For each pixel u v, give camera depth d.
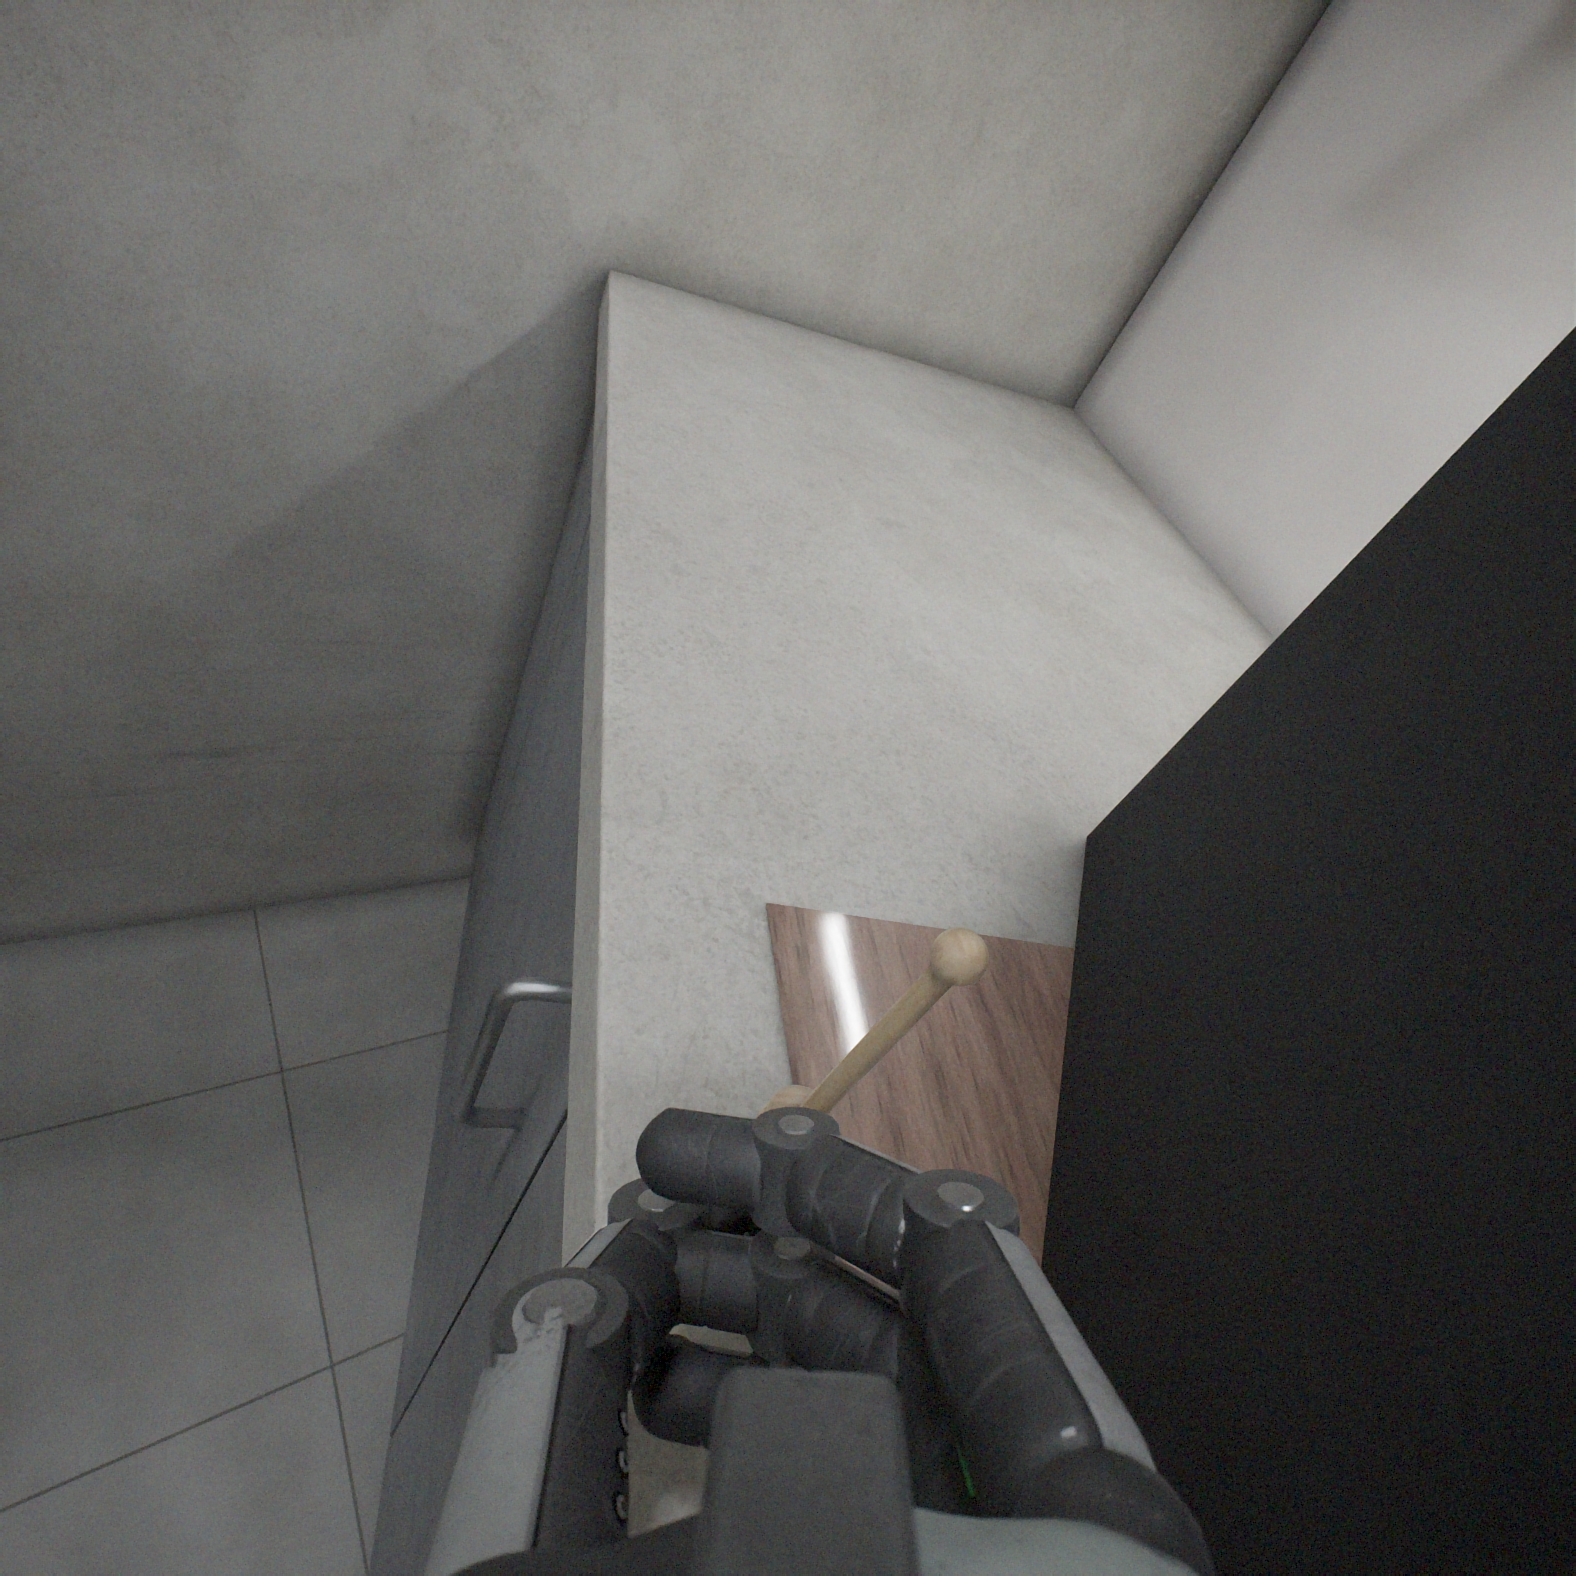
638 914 0.289
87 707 0.845
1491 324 0.688
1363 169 0.825
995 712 0.489
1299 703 0.306
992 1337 0.103
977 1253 0.117
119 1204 0.894
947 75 0.780
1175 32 0.851
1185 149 0.957
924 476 0.724
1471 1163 0.152
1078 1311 0.229
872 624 0.502
